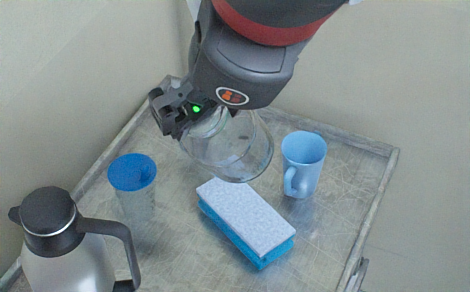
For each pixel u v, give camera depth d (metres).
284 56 0.409
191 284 0.949
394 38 1.176
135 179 0.959
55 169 1.106
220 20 0.405
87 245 0.776
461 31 1.104
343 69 1.280
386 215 1.536
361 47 1.223
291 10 0.355
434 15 1.106
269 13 0.362
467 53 1.130
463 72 1.161
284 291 0.940
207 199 1.002
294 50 0.411
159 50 1.345
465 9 1.072
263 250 0.936
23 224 0.725
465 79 1.170
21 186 1.025
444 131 1.278
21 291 0.942
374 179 1.084
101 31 1.109
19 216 0.749
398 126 1.322
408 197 1.458
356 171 1.097
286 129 1.167
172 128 0.552
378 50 1.211
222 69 0.398
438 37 1.133
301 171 0.995
